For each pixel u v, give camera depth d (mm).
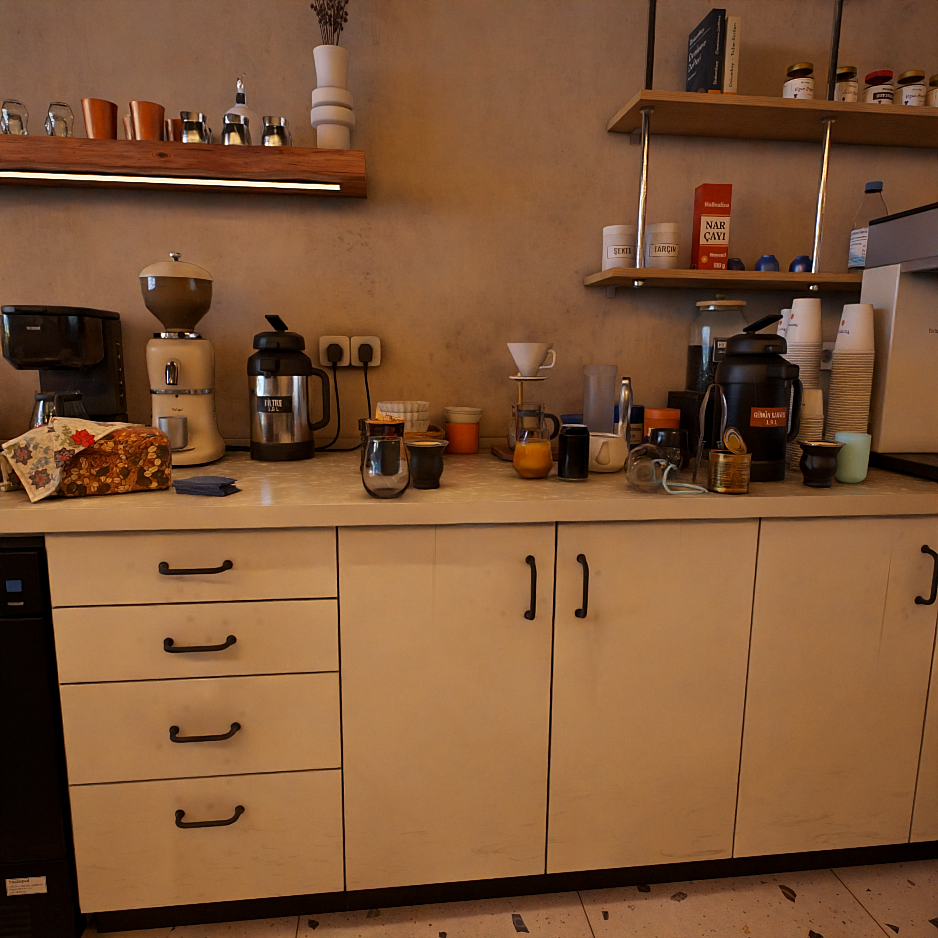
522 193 1886
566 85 1854
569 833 1423
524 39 1822
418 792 1365
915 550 1415
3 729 1243
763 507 1333
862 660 1442
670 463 1417
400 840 1378
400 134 1823
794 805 1480
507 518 1273
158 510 1192
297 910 1446
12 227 1745
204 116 1578
